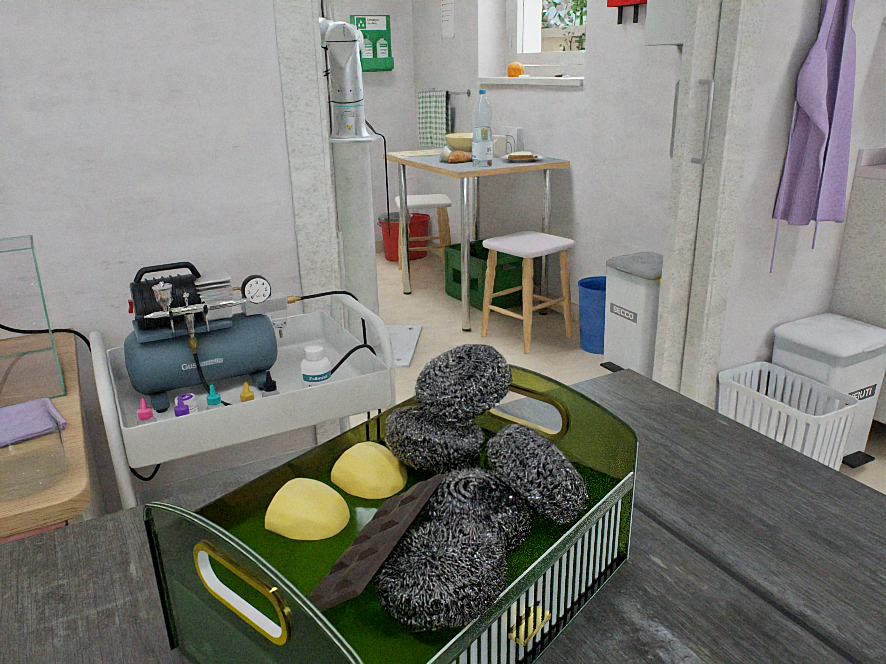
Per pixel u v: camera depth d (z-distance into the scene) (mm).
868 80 2028
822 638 507
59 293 1231
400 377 2847
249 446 1489
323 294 1213
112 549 622
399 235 4230
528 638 462
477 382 559
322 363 1043
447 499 492
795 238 2096
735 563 584
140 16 1159
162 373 1079
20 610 554
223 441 983
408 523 458
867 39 1973
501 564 420
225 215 1320
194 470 1449
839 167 1921
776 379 2166
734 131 1832
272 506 520
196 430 960
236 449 1477
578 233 3289
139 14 1157
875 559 584
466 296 3250
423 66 4347
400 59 4411
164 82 1205
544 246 2965
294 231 1390
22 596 569
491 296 3162
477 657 444
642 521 640
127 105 1190
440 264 4422
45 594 570
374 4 4234
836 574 568
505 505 492
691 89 1816
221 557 410
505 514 481
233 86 1257
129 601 560
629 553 599
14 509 735
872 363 2049
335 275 1450
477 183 3847
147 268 1067
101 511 1176
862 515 640
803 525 628
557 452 506
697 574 573
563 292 3118
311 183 1363
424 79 4366
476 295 3580
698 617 529
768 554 593
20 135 1134
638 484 695
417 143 4618
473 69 3840
